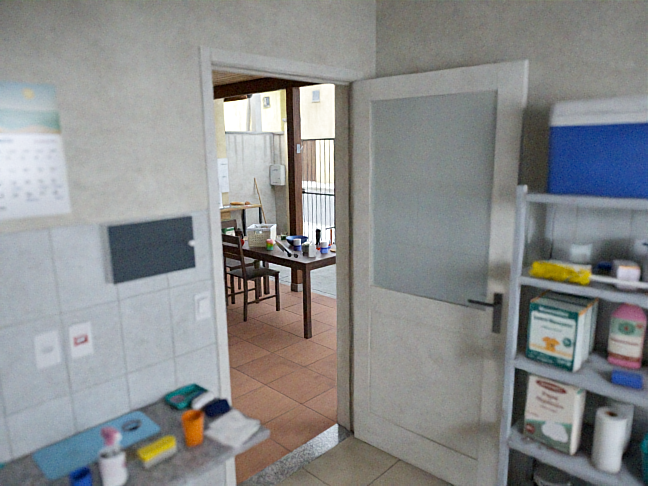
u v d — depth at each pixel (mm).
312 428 3042
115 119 1702
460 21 2294
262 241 4919
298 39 2256
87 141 1645
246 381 3667
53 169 1576
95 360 1760
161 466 1555
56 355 1654
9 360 1558
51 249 1607
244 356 4107
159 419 1825
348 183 2701
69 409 1715
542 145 2117
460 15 2289
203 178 1988
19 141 1497
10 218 1507
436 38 2395
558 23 1998
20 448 1616
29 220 1549
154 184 1838
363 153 2549
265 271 5155
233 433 1721
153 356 1926
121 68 1695
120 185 1745
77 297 1685
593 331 2007
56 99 1556
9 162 1485
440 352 2440
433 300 2407
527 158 2171
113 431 1418
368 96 2471
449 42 2349
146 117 1782
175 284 1955
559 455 1936
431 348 2472
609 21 1871
